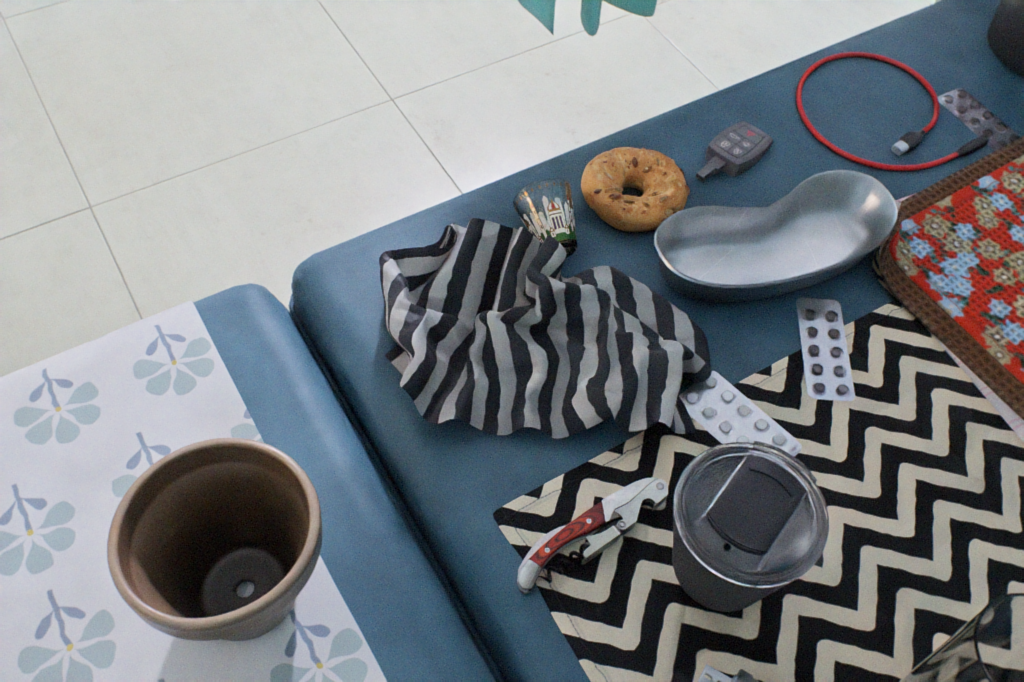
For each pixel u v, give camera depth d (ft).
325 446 2.202
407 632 1.964
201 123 6.056
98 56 6.375
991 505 2.174
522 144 6.056
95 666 1.900
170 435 2.197
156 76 6.287
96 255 5.422
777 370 2.362
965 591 2.056
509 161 5.966
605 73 6.472
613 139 2.821
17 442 2.173
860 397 2.327
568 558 2.064
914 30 3.151
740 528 1.794
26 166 5.788
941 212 2.650
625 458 2.208
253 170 5.840
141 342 2.338
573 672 1.931
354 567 2.038
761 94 2.945
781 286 2.409
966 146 2.803
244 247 5.495
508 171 5.917
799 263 2.560
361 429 2.412
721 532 1.794
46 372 2.284
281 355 2.343
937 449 2.252
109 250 5.451
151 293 5.284
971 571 2.083
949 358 2.403
